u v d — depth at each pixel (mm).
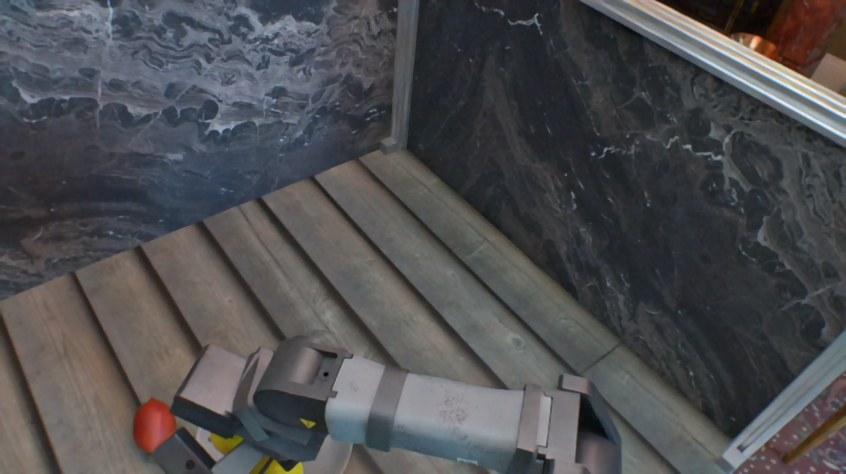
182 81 989
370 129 1342
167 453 554
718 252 854
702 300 910
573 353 1059
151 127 1005
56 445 870
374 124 1340
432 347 1041
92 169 986
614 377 1032
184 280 1093
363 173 1339
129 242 1122
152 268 1105
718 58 713
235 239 1172
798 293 783
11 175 910
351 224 1227
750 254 815
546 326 1094
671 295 954
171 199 1121
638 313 1028
